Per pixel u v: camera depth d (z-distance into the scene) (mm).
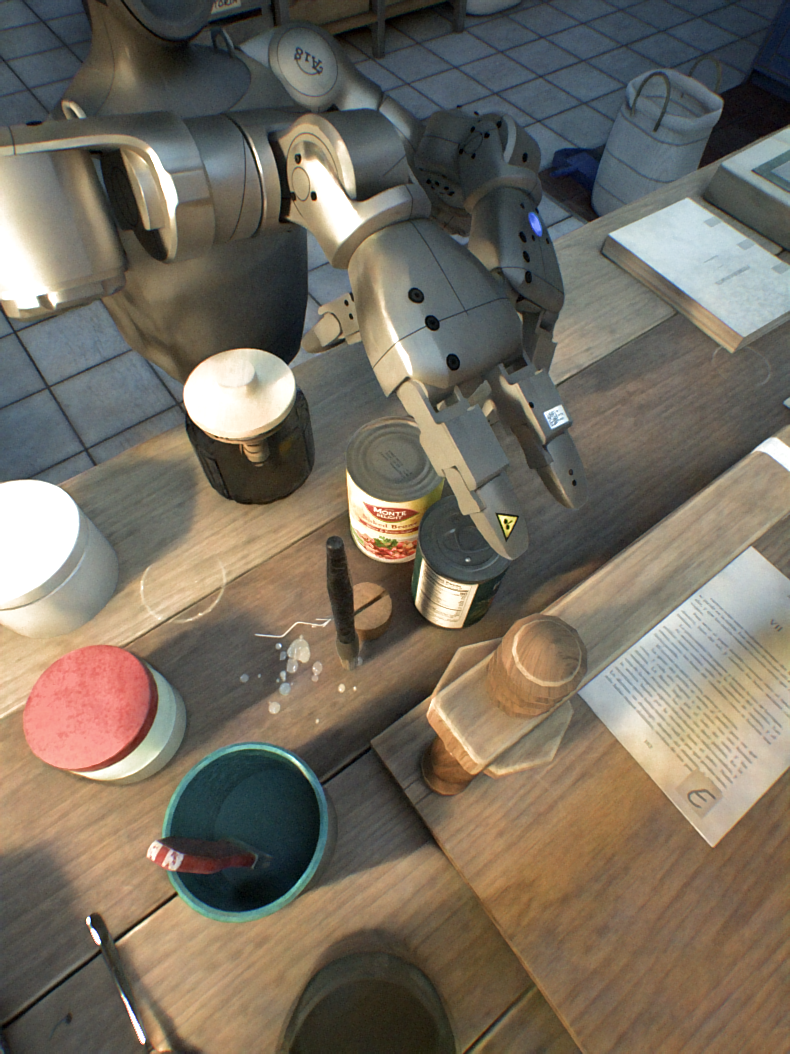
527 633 164
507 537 301
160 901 384
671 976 339
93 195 267
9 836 399
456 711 187
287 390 458
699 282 657
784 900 358
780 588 457
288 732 437
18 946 370
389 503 420
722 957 344
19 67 2645
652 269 668
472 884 358
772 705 413
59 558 415
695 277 661
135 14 367
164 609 480
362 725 441
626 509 539
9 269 256
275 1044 351
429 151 462
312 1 2488
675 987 336
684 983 337
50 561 414
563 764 393
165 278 482
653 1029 327
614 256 702
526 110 2600
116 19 389
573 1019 328
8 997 358
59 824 403
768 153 749
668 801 383
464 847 367
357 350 623
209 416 444
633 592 208
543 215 2232
